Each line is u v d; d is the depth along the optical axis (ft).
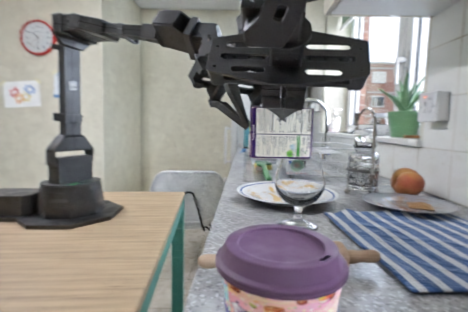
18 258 1.518
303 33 0.790
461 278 1.220
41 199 2.084
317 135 7.358
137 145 10.377
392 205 2.312
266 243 0.643
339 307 1.023
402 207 2.254
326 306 0.532
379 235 1.680
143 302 1.276
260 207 2.258
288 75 0.876
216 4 9.857
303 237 0.684
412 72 4.360
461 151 2.469
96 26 1.912
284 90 1.115
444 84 2.702
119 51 8.709
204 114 10.636
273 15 0.653
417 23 4.299
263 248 0.618
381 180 3.496
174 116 10.661
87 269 1.422
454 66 2.578
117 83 8.630
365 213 2.097
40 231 1.897
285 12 0.693
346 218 1.993
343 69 0.864
